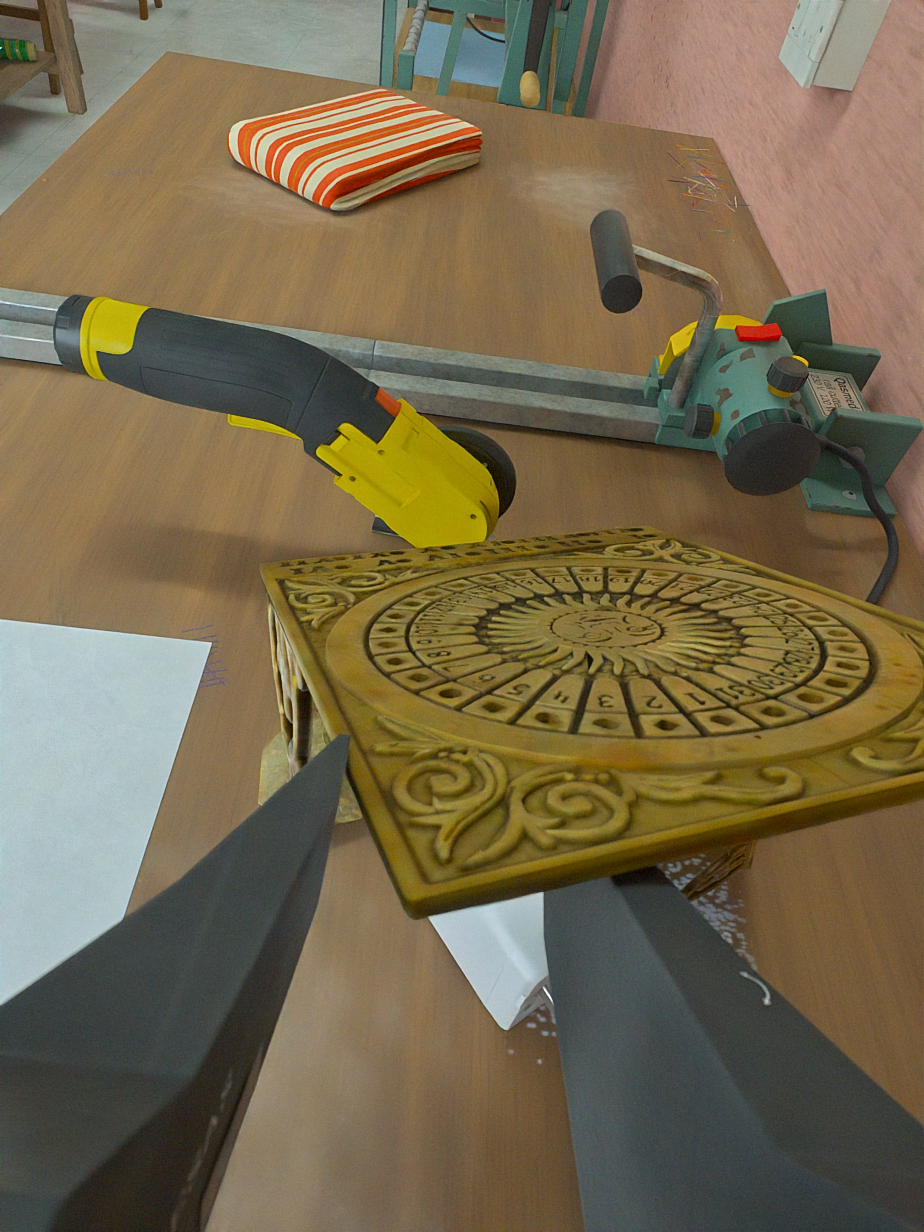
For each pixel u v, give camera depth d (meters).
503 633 0.154
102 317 0.394
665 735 0.112
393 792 0.100
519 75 1.256
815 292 0.593
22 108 3.040
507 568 0.200
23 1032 0.055
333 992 0.323
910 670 0.133
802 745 0.109
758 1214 0.060
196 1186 0.067
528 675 0.134
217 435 0.548
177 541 0.477
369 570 0.202
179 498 0.502
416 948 0.338
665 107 1.414
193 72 1.023
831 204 0.757
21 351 0.566
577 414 0.585
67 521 0.477
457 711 0.121
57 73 2.984
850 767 0.105
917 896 0.384
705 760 0.105
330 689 0.132
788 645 0.145
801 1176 0.056
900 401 0.609
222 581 0.461
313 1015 0.316
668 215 0.909
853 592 0.523
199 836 0.359
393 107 0.918
